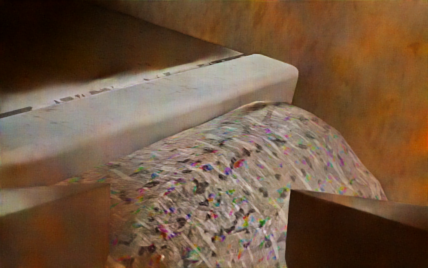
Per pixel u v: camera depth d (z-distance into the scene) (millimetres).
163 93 355
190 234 256
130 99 339
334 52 510
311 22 514
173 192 266
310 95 521
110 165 278
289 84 441
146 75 382
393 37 493
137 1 566
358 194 338
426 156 494
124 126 315
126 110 325
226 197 280
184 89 367
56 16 451
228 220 272
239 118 337
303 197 115
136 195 261
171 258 245
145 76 380
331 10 507
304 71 521
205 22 546
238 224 274
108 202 121
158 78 377
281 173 310
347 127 514
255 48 533
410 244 77
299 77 523
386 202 103
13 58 365
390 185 507
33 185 276
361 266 90
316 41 514
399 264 79
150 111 332
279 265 282
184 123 354
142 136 327
